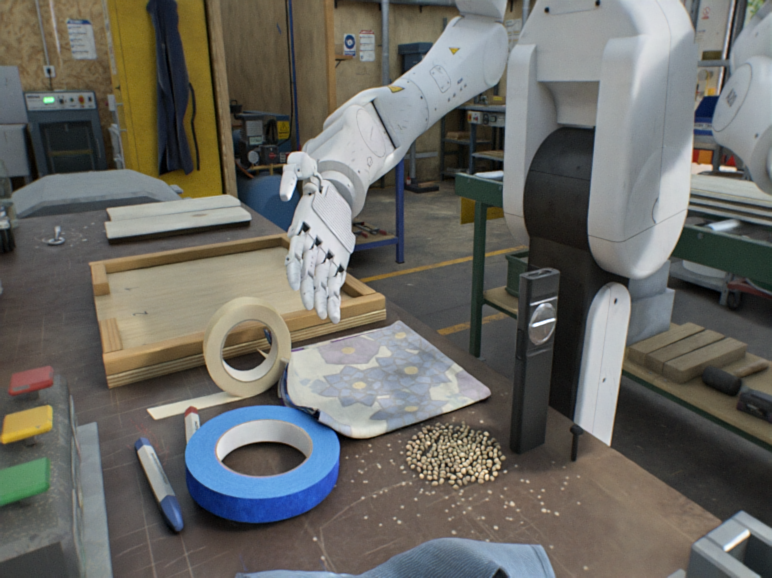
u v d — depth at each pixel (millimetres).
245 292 815
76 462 411
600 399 770
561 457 475
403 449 487
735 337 3003
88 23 5180
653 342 2084
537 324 443
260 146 3818
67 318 767
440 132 7533
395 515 414
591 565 369
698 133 3491
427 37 7062
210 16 3257
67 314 780
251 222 1275
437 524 405
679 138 661
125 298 798
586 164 676
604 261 685
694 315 3284
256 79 4822
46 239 1157
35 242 1136
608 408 788
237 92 5412
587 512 414
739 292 3304
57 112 4761
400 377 594
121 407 555
